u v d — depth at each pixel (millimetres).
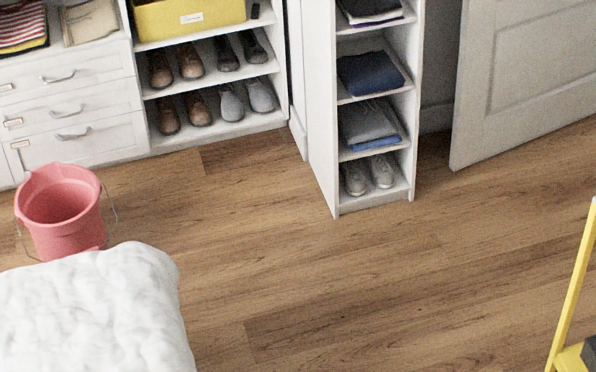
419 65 3102
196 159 3784
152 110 3870
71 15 3407
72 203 3465
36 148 3524
